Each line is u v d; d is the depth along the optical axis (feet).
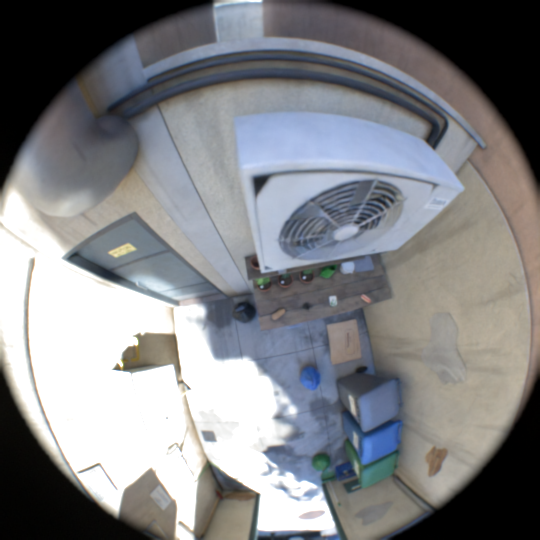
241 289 7.533
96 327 3.193
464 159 1.326
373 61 0.441
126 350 4.260
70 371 1.728
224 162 1.824
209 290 7.701
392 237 2.137
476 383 1.513
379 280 5.781
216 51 0.436
